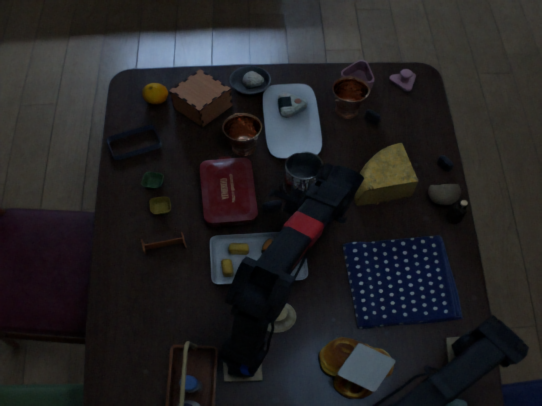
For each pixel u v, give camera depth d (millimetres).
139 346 1405
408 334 1421
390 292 1461
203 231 1537
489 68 2710
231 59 2719
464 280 1480
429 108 1708
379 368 1280
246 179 1545
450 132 1672
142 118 1689
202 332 1422
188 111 1637
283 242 1062
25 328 1705
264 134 1665
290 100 1664
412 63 1781
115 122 1683
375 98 1721
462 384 944
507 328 1024
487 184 2440
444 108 1708
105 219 1551
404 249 1510
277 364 1389
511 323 2182
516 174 2462
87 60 2720
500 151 2511
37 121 2571
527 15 2869
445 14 2858
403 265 1492
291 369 1384
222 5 2872
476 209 2390
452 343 1393
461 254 1511
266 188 1592
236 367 1297
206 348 1381
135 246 1518
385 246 1513
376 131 1672
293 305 1453
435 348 1405
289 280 1004
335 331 1424
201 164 1568
